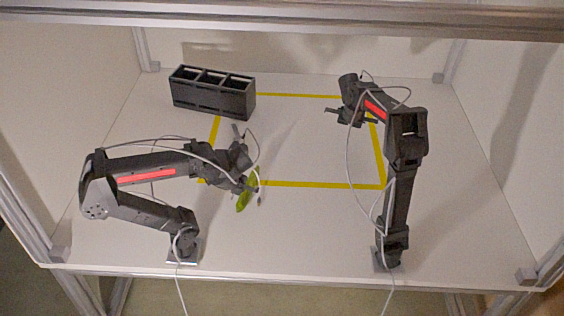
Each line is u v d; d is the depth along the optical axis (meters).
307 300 1.818
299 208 1.277
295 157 1.447
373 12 0.592
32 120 1.068
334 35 1.721
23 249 1.977
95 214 0.866
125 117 1.592
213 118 1.600
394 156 0.902
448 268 1.132
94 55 1.388
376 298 1.833
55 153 1.180
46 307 1.767
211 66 1.850
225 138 1.514
